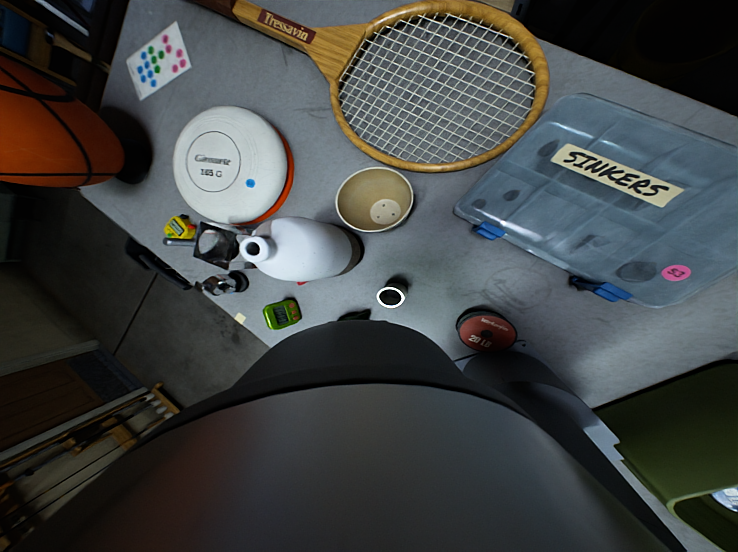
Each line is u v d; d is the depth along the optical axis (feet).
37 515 3.924
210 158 1.029
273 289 1.239
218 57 1.086
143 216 1.467
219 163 1.019
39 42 4.212
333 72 0.871
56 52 5.004
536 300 0.853
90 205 5.640
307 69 0.964
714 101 2.181
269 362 0.168
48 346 6.025
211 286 1.119
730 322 0.699
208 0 0.964
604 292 0.654
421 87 0.844
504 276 0.872
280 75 1.006
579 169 0.630
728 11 1.685
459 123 0.827
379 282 1.038
